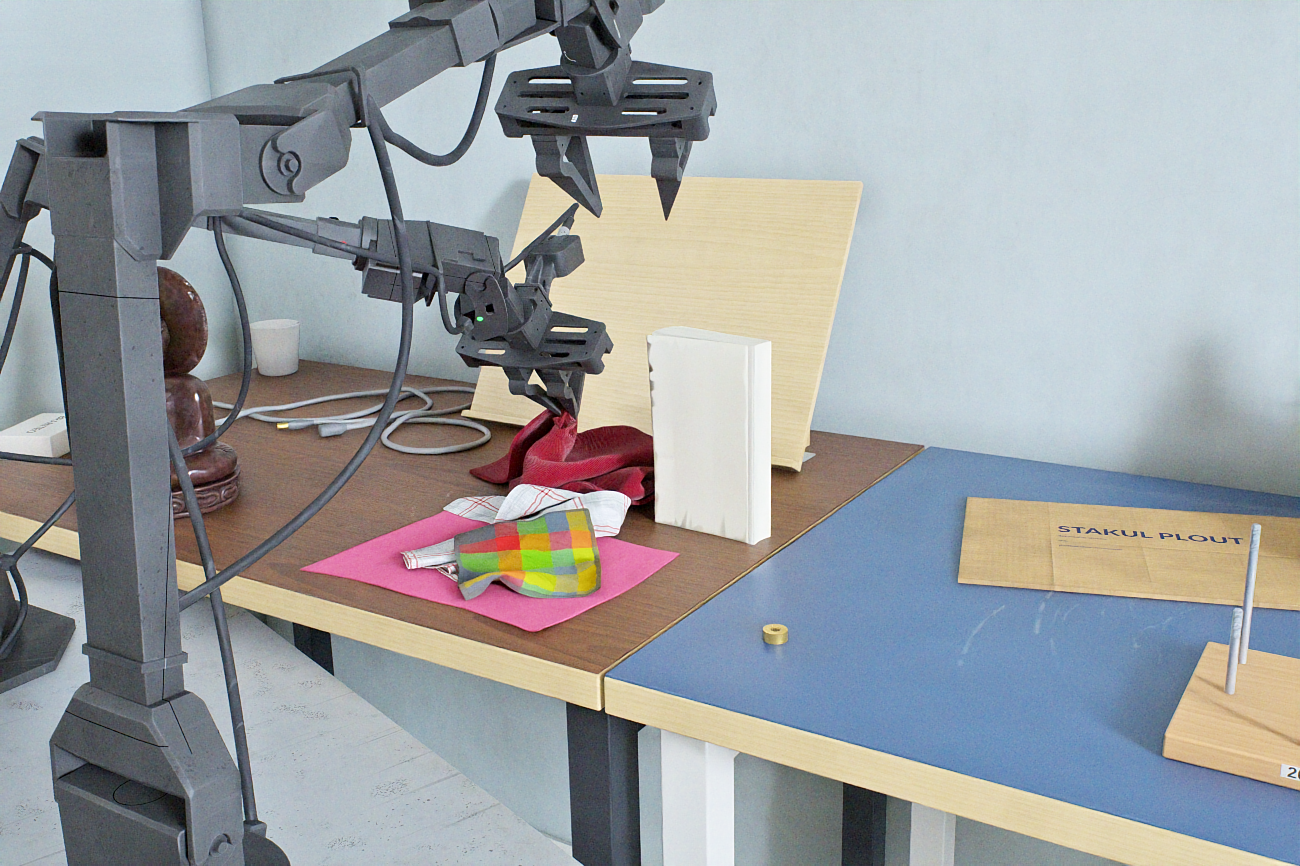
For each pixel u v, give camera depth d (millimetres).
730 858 957
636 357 1446
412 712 2001
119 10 1775
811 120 1416
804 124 1422
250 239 1947
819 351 1337
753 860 1705
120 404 540
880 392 1448
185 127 519
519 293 1171
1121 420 1312
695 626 958
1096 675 868
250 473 1357
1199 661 850
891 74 1356
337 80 628
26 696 993
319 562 1097
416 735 2009
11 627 1061
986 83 1305
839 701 839
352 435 1495
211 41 1893
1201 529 1123
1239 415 1250
